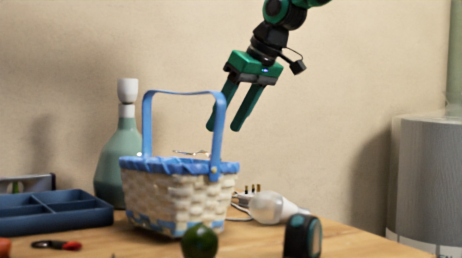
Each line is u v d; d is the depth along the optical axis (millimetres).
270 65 1092
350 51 1578
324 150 1558
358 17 1584
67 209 978
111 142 1066
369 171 1654
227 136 1392
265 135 1451
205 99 1351
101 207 981
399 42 1676
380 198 1686
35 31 1137
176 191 814
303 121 1511
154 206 838
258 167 1447
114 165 1043
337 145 1581
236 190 1279
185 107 1325
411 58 1708
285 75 1468
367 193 1657
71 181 1199
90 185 1221
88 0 1187
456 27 1763
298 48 1483
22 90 1133
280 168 1484
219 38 1358
